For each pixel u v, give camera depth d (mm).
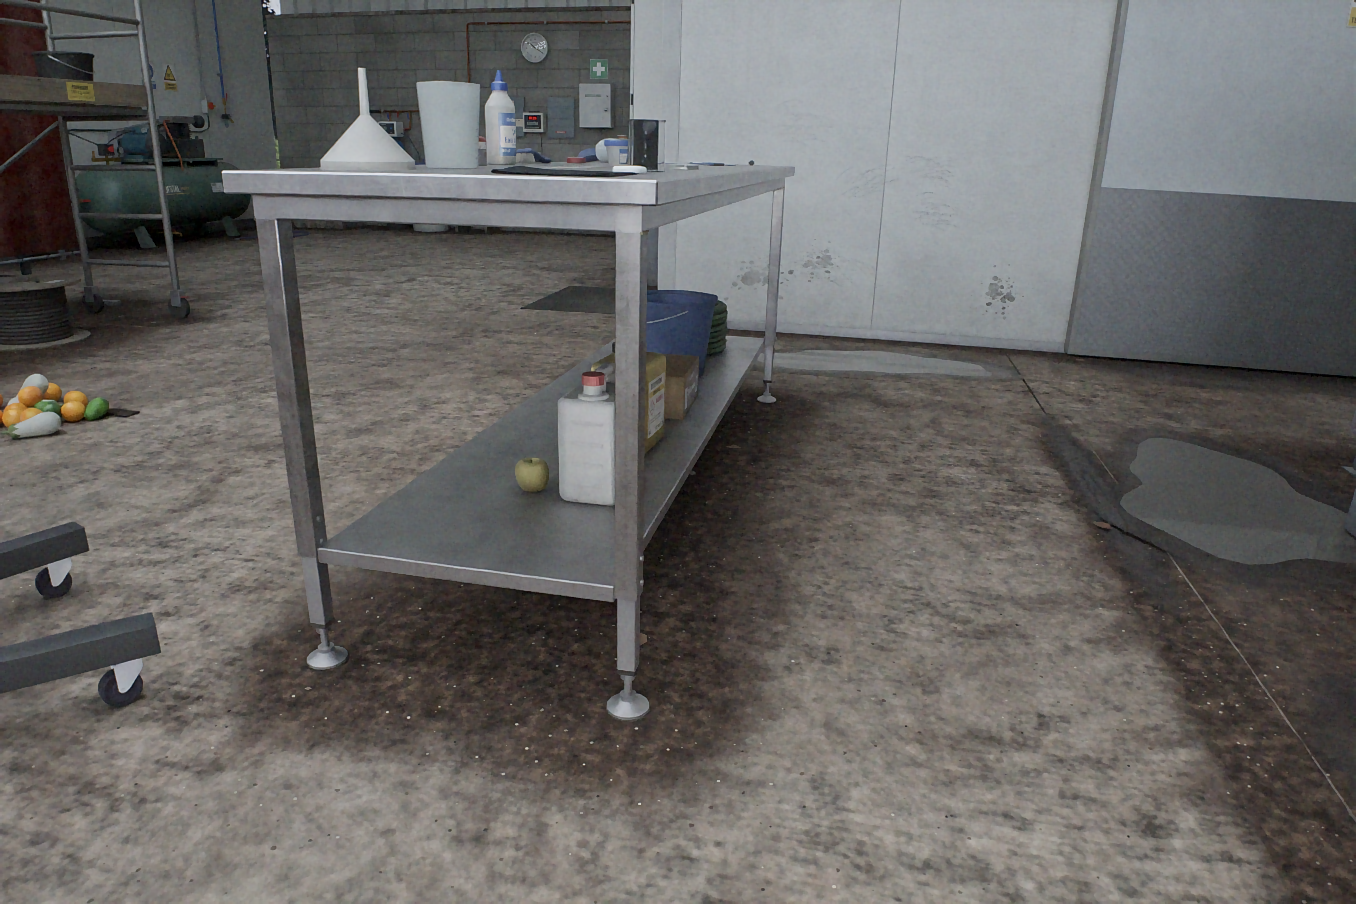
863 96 4362
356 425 3047
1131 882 1179
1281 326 4181
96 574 1947
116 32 4349
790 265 4711
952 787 1364
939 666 1694
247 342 4274
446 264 7247
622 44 9364
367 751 1409
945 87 4269
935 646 1764
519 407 2426
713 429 2341
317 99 10279
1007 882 1180
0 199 4536
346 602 1869
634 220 1242
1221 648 1776
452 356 4080
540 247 8636
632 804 1313
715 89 4500
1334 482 2752
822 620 1854
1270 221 4046
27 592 1856
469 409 3267
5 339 4052
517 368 3888
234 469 2607
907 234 4532
